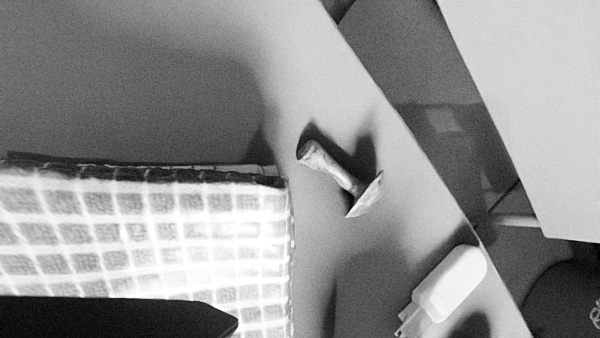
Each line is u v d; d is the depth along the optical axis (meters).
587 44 0.201
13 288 0.104
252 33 0.151
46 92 0.129
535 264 1.385
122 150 0.148
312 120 0.183
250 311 0.157
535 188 0.349
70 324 0.051
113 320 0.057
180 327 0.065
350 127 0.194
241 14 0.146
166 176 0.109
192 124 0.157
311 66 0.170
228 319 0.076
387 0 0.748
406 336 0.257
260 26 0.152
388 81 0.837
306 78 0.171
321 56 0.170
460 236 0.264
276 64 0.162
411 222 0.240
